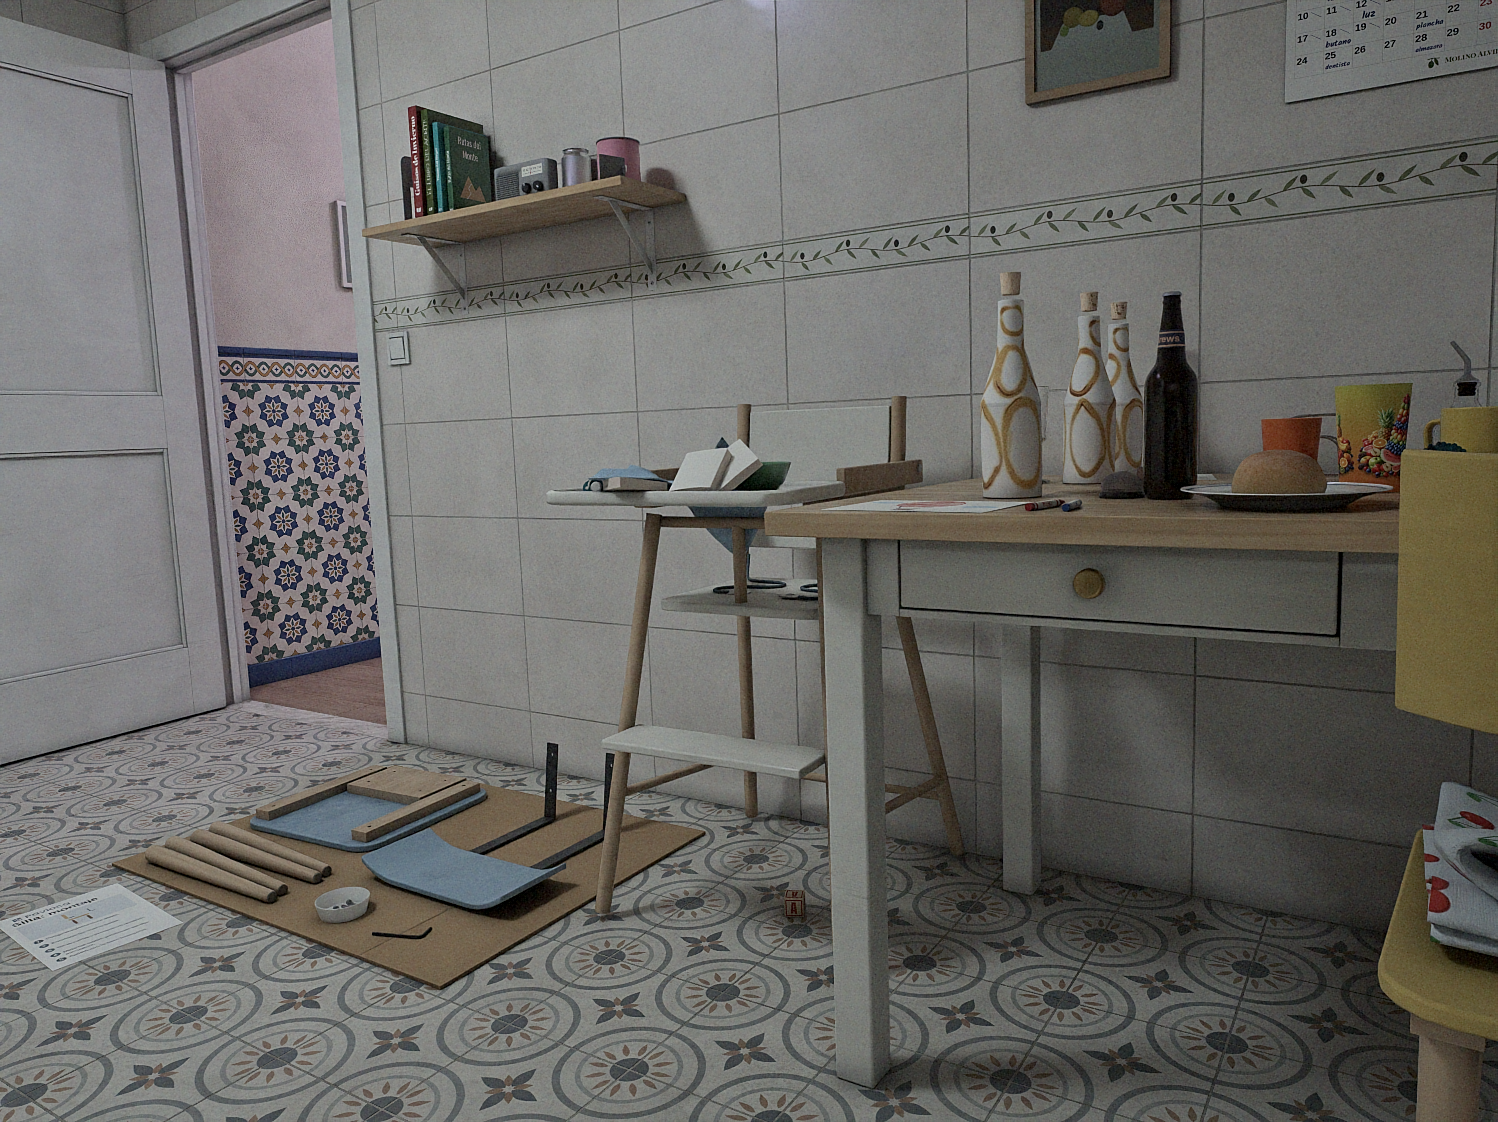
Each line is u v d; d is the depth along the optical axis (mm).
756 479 1559
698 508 1833
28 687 2958
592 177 2400
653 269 2338
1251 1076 1355
